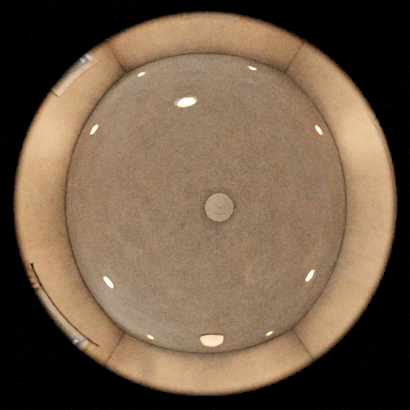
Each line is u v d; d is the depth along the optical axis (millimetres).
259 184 414
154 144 414
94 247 414
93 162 414
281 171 414
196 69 414
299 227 414
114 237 414
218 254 414
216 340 335
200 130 414
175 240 414
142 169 414
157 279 414
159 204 414
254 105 414
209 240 414
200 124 414
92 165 414
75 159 414
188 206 414
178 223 414
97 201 414
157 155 414
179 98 410
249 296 414
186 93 414
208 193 414
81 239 414
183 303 414
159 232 414
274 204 414
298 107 414
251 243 414
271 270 414
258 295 414
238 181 414
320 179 414
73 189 414
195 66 414
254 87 414
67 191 414
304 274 414
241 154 414
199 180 414
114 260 414
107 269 414
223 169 414
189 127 414
